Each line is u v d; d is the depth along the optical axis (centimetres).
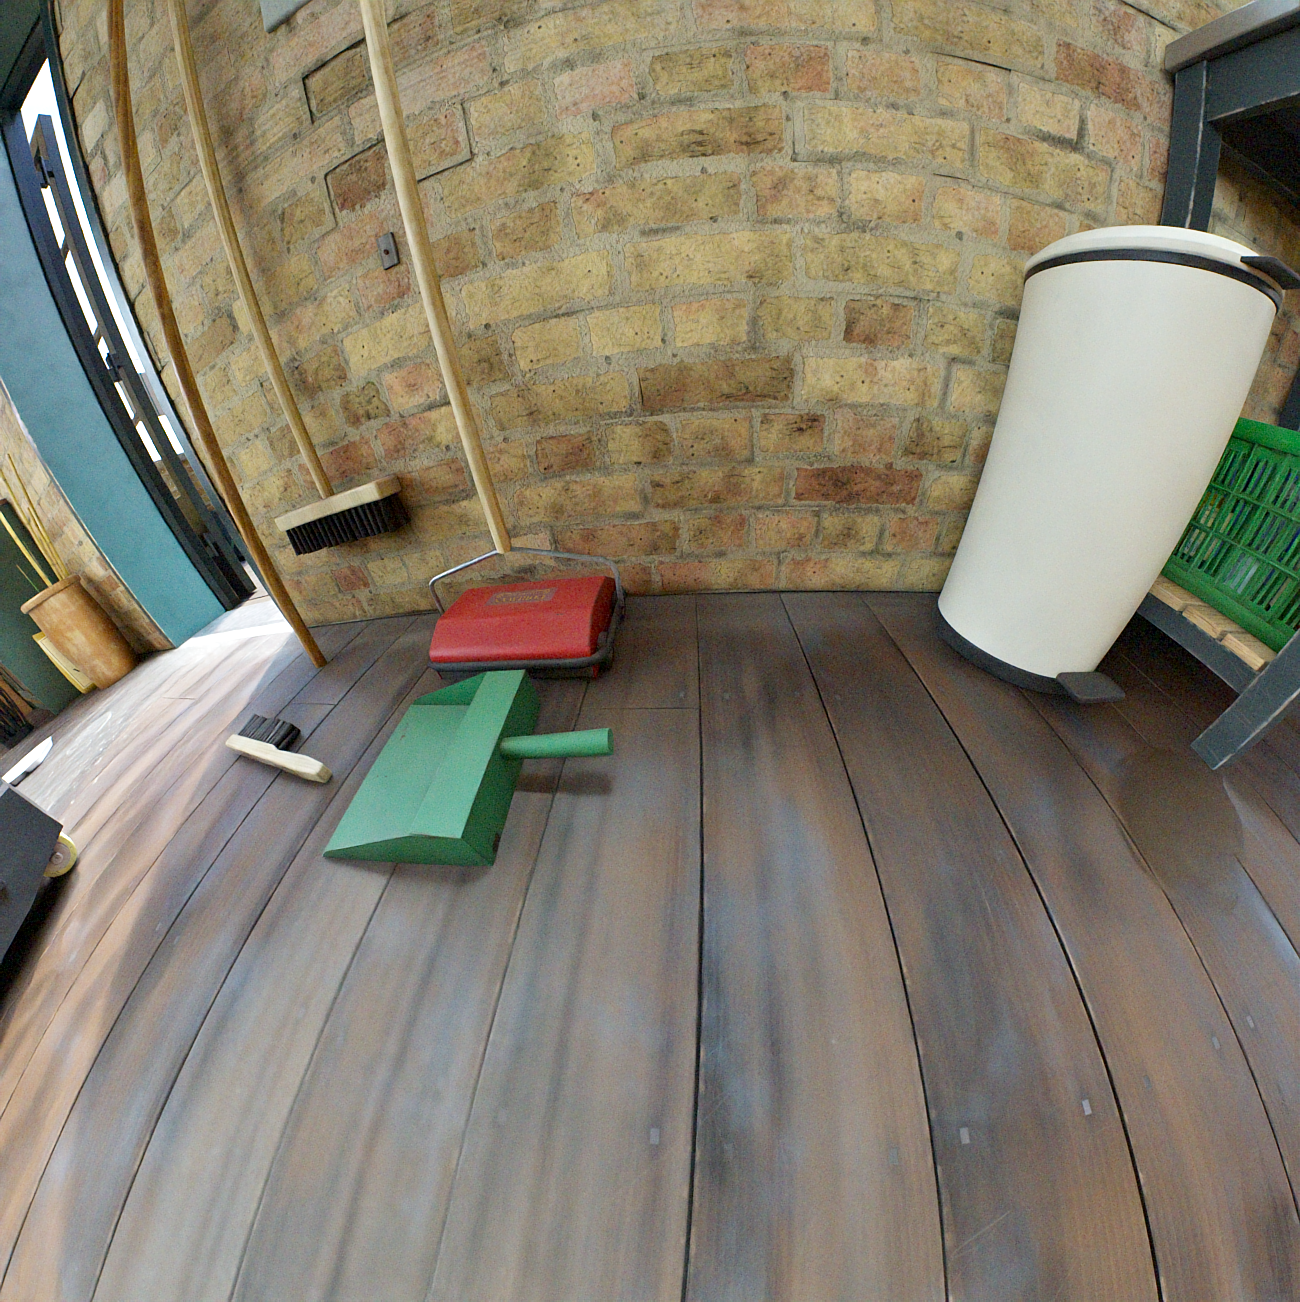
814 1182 11.2
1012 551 32.1
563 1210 11.3
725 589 61.8
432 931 25.2
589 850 30.2
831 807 30.2
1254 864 12.8
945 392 36.1
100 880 25.5
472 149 22.5
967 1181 8.9
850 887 24.6
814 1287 6.9
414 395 43.5
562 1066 17.8
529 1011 20.6
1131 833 20.5
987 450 39.4
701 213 27.5
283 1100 14.0
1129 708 30.4
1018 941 18.2
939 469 42.9
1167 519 18.7
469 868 29.5
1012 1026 14.4
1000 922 19.6
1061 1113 9.5
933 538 49.8
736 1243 9.4
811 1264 7.8
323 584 68.7
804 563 56.4
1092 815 23.0
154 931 22.1
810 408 41.4
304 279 30.7
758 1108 14.9
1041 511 27.5
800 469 47.0
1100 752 27.4
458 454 49.7
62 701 76.5
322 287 32.0
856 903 23.6
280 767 39.2
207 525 100.6
